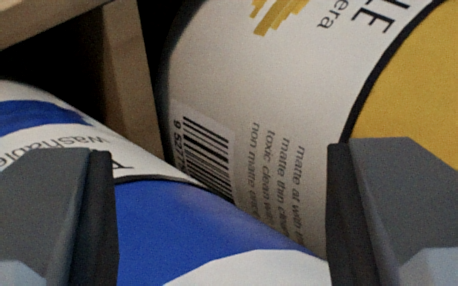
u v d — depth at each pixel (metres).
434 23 0.341
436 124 0.324
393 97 0.335
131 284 0.259
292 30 0.364
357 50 0.348
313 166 0.351
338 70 0.348
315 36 0.358
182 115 0.393
